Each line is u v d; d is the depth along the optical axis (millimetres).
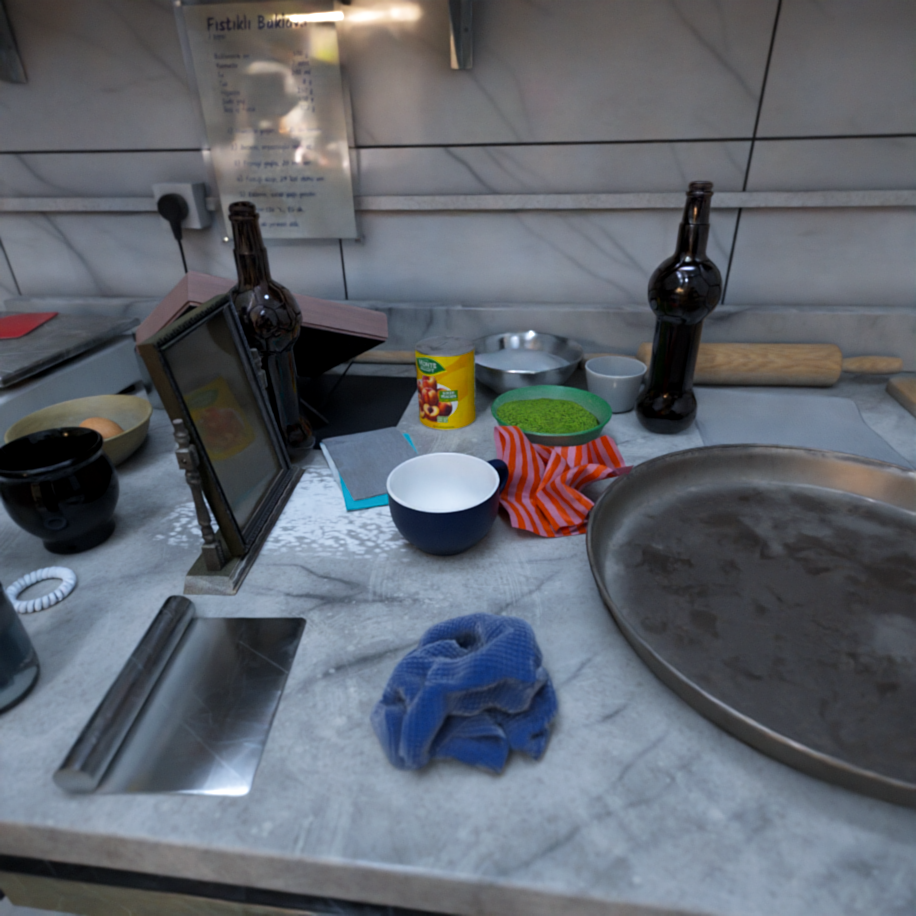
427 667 407
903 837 344
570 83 842
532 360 902
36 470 525
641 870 332
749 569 543
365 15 835
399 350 1018
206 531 523
